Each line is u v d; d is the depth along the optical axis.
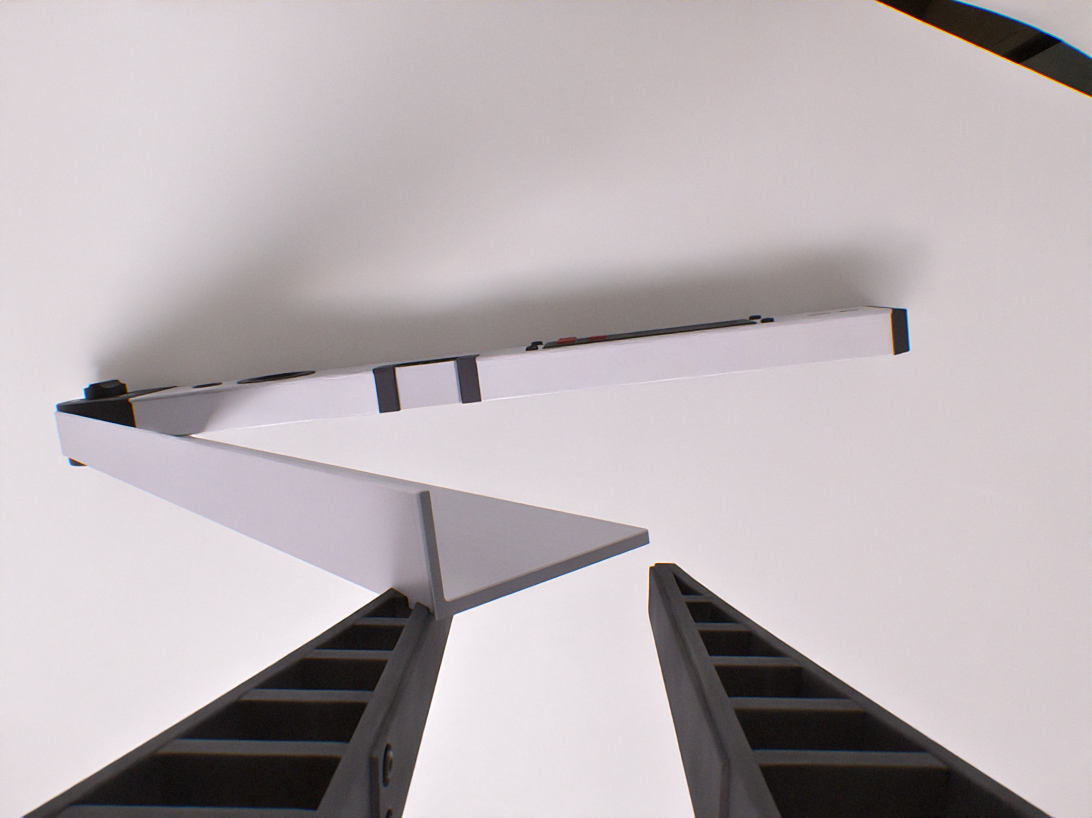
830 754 0.100
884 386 0.454
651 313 0.457
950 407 0.454
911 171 0.440
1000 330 0.447
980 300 0.446
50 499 0.492
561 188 0.452
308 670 0.126
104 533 0.492
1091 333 0.444
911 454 0.458
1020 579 0.463
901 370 0.453
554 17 0.441
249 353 0.474
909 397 0.454
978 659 0.470
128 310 0.475
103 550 0.494
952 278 0.445
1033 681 0.469
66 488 0.490
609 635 0.481
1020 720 0.472
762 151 0.443
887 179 0.441
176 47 0.455
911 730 0.106
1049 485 0.455
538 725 0.490
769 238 0.449
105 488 0.489
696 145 0.445
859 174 0.442
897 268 0.446
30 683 0.507
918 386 0.453
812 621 0.473
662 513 0.470
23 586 0.499
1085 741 0.472
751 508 0.467
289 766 0.099
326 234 0.463
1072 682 0.468
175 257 0.470
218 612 0.494
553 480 0.472
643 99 0.444
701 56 0.439
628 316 0.458
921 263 0.445
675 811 0.492
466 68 0.447
